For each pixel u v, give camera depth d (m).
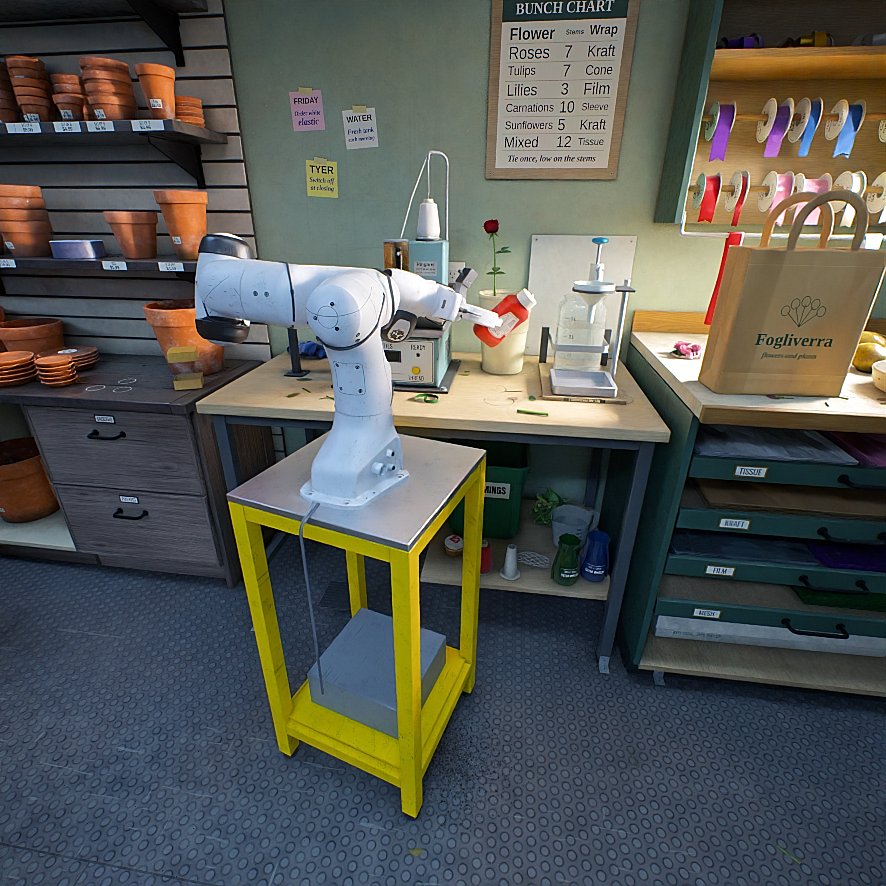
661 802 1.157
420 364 1.372
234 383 1.444
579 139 1.471
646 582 1.324
